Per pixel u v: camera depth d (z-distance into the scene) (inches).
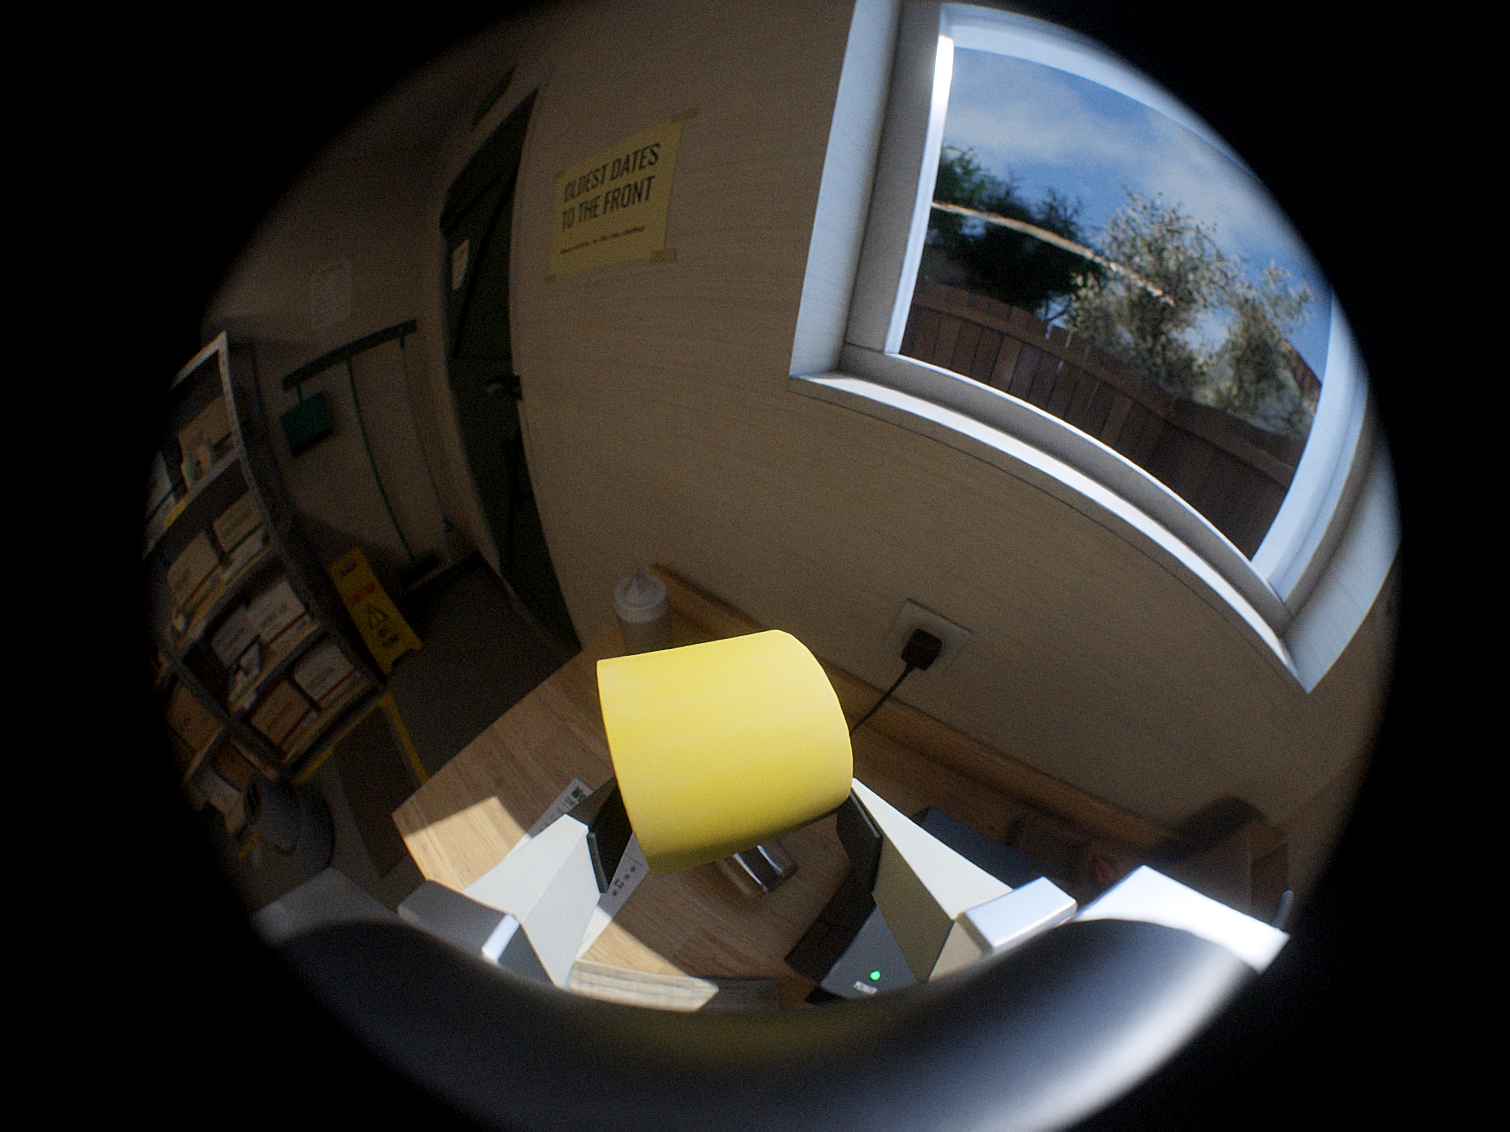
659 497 20.74
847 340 14.78
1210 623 6.94
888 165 8.29
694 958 9.42
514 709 16.88
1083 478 10.61
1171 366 62.85
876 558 15.03
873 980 5.95
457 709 45.19
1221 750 7.14
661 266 12.30
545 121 7.15
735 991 8.18
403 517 49.13
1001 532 11.41
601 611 35.75
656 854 2.55
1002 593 12.48
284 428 16.37
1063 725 13.25
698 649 3.99
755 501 17.00
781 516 16.64
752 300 11.58
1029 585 11.65
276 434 15.73
